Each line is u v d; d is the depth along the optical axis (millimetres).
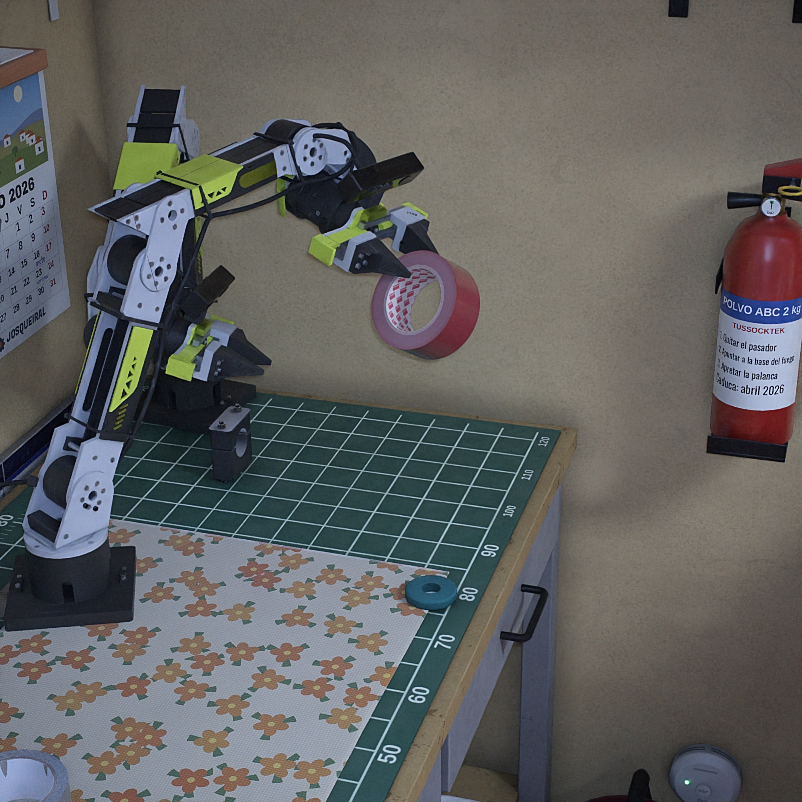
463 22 1974
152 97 1999
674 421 2124
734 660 2259
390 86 2041
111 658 1656
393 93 2044
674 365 2089
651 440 2147
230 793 1455
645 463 2165
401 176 1782
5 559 1845
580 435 2177
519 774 2379
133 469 2049
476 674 1745
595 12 1919
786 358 1925
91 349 1720
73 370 2194
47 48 2021
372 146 2085
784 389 1944
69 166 2113
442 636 1688
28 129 1988
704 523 2177
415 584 1759
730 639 2246
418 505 1951
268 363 1922
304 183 1788
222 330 1923
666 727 2346
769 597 2196
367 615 1724
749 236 1878
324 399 2245
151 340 1701
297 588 1777
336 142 1808
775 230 1869
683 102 1933
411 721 1553
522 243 2080
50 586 1717
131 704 1582
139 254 1663
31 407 2092
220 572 1810
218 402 2194
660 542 2212
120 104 2174
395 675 1624
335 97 2071
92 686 1610
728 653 2257
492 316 2140
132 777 1477
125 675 1627
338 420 2174
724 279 1923
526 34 1956
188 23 2090
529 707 2318
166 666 1641
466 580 1790
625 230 2028
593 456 2185
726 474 2134
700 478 2149
